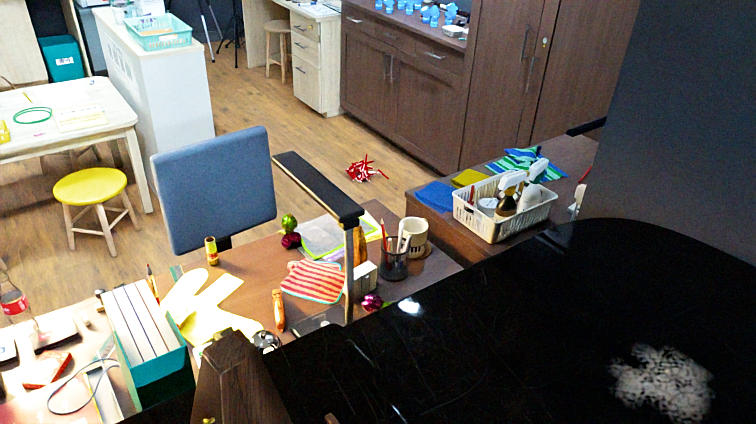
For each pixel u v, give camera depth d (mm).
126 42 2585
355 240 1458
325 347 903
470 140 3011
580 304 1044
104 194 2540
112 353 1256
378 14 3343
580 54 2296
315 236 1645
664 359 938
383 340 951
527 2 2436
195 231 1827
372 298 1372
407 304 1027
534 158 2033
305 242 1605
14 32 4042
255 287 1456
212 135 2840
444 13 3387
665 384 894
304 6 3871
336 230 1676
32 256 2664
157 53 2484
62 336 1269
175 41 2586
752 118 1108
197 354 1242
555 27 2356
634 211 1393
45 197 3090
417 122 3379
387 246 1519
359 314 1387
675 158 1264
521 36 2518
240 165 1840
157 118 2629
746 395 882
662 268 1143
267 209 1981
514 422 825
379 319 992
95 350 1261
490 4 2611
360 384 845
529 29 2429
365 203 1810
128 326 947
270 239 1631
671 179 1287
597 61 2241
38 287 2487
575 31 2283
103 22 2872
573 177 1982
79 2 4299
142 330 942
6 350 1229
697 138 1210
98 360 1160
